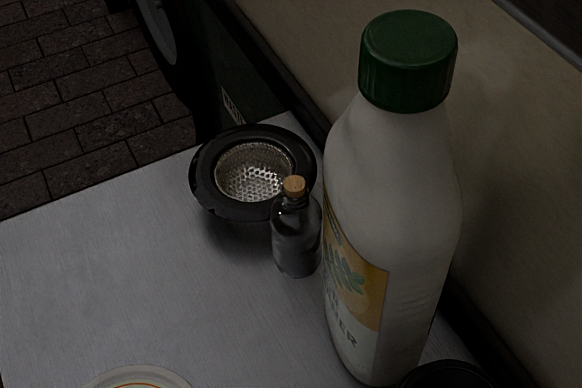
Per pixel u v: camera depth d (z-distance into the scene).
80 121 1.481
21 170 1.391
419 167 0.264
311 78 0.557
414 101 0.242
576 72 0.267
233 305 0.471
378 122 0.259
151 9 1.459
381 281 0.305
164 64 1.426
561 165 0.299
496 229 0.375
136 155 1.406
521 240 0.355
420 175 0.266
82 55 1.634
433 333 0.452
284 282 0.482
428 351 0.443
